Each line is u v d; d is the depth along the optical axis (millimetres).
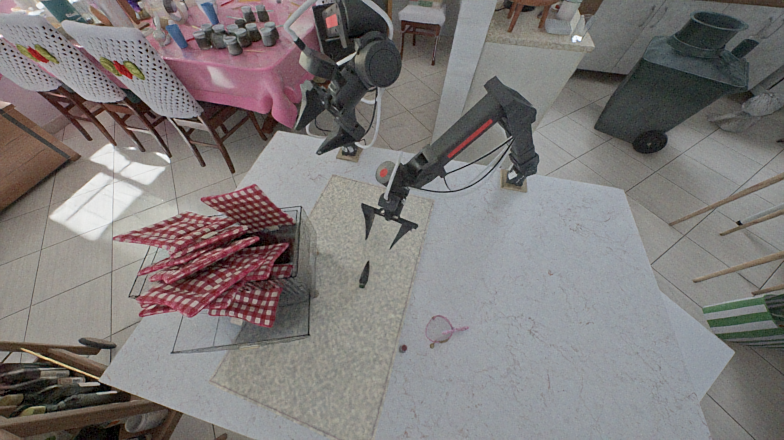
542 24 1193
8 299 1397
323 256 719
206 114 1575
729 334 1220
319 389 546
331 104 439
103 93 1575
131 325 1320
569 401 534
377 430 511
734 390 1142
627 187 1805
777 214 1343
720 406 1111
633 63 2321
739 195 1305
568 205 815
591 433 505
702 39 1530
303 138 1006
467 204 821
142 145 2029
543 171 1896
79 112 2313
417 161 622
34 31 1220
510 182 847
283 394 542
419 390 547
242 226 470
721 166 1912
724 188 1794
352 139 457
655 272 1455
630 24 2107
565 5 1212
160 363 579
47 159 1843
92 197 1794
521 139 631
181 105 1454
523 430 509
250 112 1865
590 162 1945
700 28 1517
